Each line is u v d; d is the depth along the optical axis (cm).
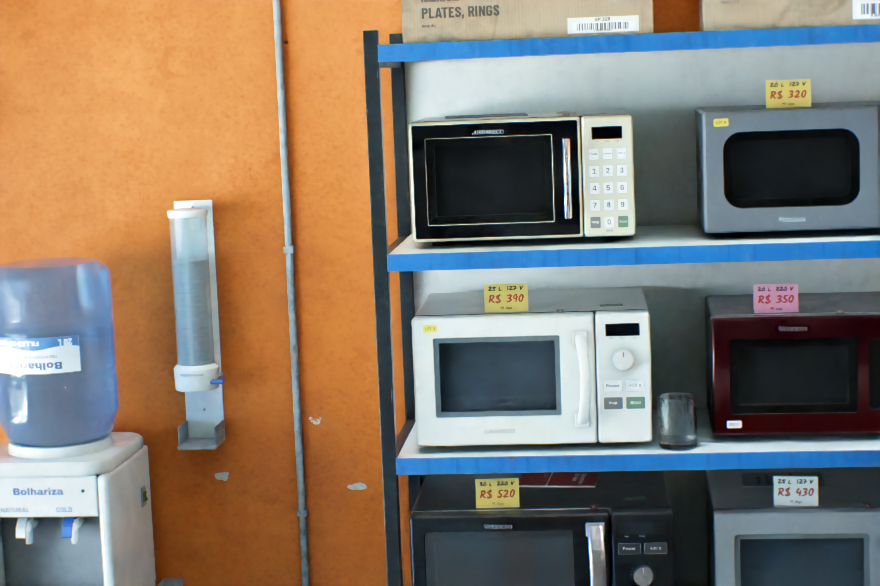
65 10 398.9
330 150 397.3
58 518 387.4
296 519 409.3
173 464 410.4
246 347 405.1
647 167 390.0
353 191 398.0
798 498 359.7
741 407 357.7
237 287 403.5
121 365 408.4
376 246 351.6
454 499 369.9
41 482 375.6
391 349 354.6
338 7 393.0
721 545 356.7
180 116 399.5
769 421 357.0
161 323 406.2
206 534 411.8
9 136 403.9
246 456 408.5
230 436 408.2
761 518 355.1
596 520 354.6
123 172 402.5
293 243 400.9
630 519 353.9
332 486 407.5
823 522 353.8
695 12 385.8
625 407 354.7
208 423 407.7
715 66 385.7
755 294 360.8
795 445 354.3
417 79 392.2
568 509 358.3
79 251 405.8
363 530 408.1
